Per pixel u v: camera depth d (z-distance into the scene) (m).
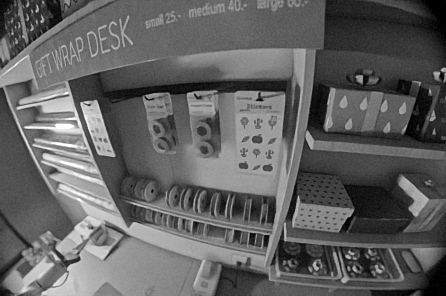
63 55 0.256
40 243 1.275
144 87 0.477
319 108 0.311
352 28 0.272
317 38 0.147
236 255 0.751
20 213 1.122
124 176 0.685
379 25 0.248
